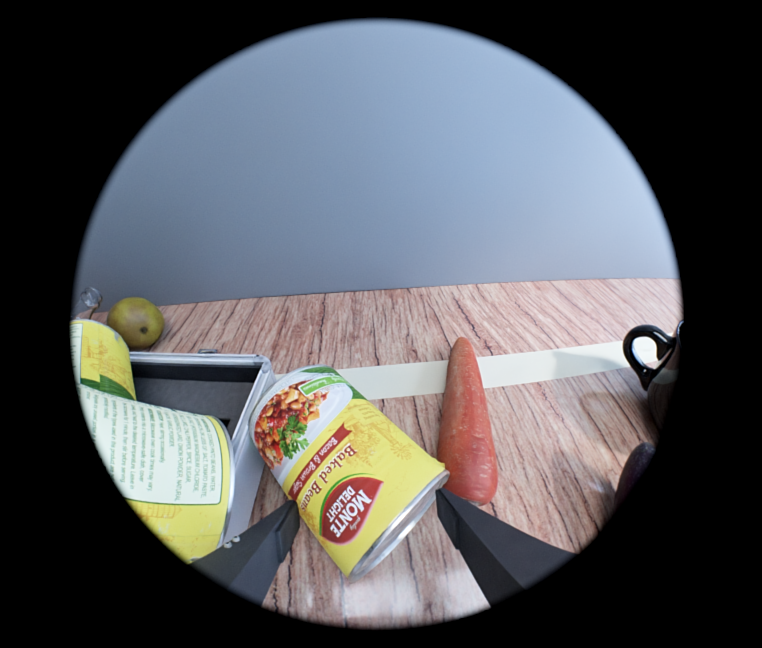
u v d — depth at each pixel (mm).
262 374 194
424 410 226
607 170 289
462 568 138
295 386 156
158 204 272
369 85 228
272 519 104
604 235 350
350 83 225
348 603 125
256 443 153
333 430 134
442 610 120
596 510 153
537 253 361
